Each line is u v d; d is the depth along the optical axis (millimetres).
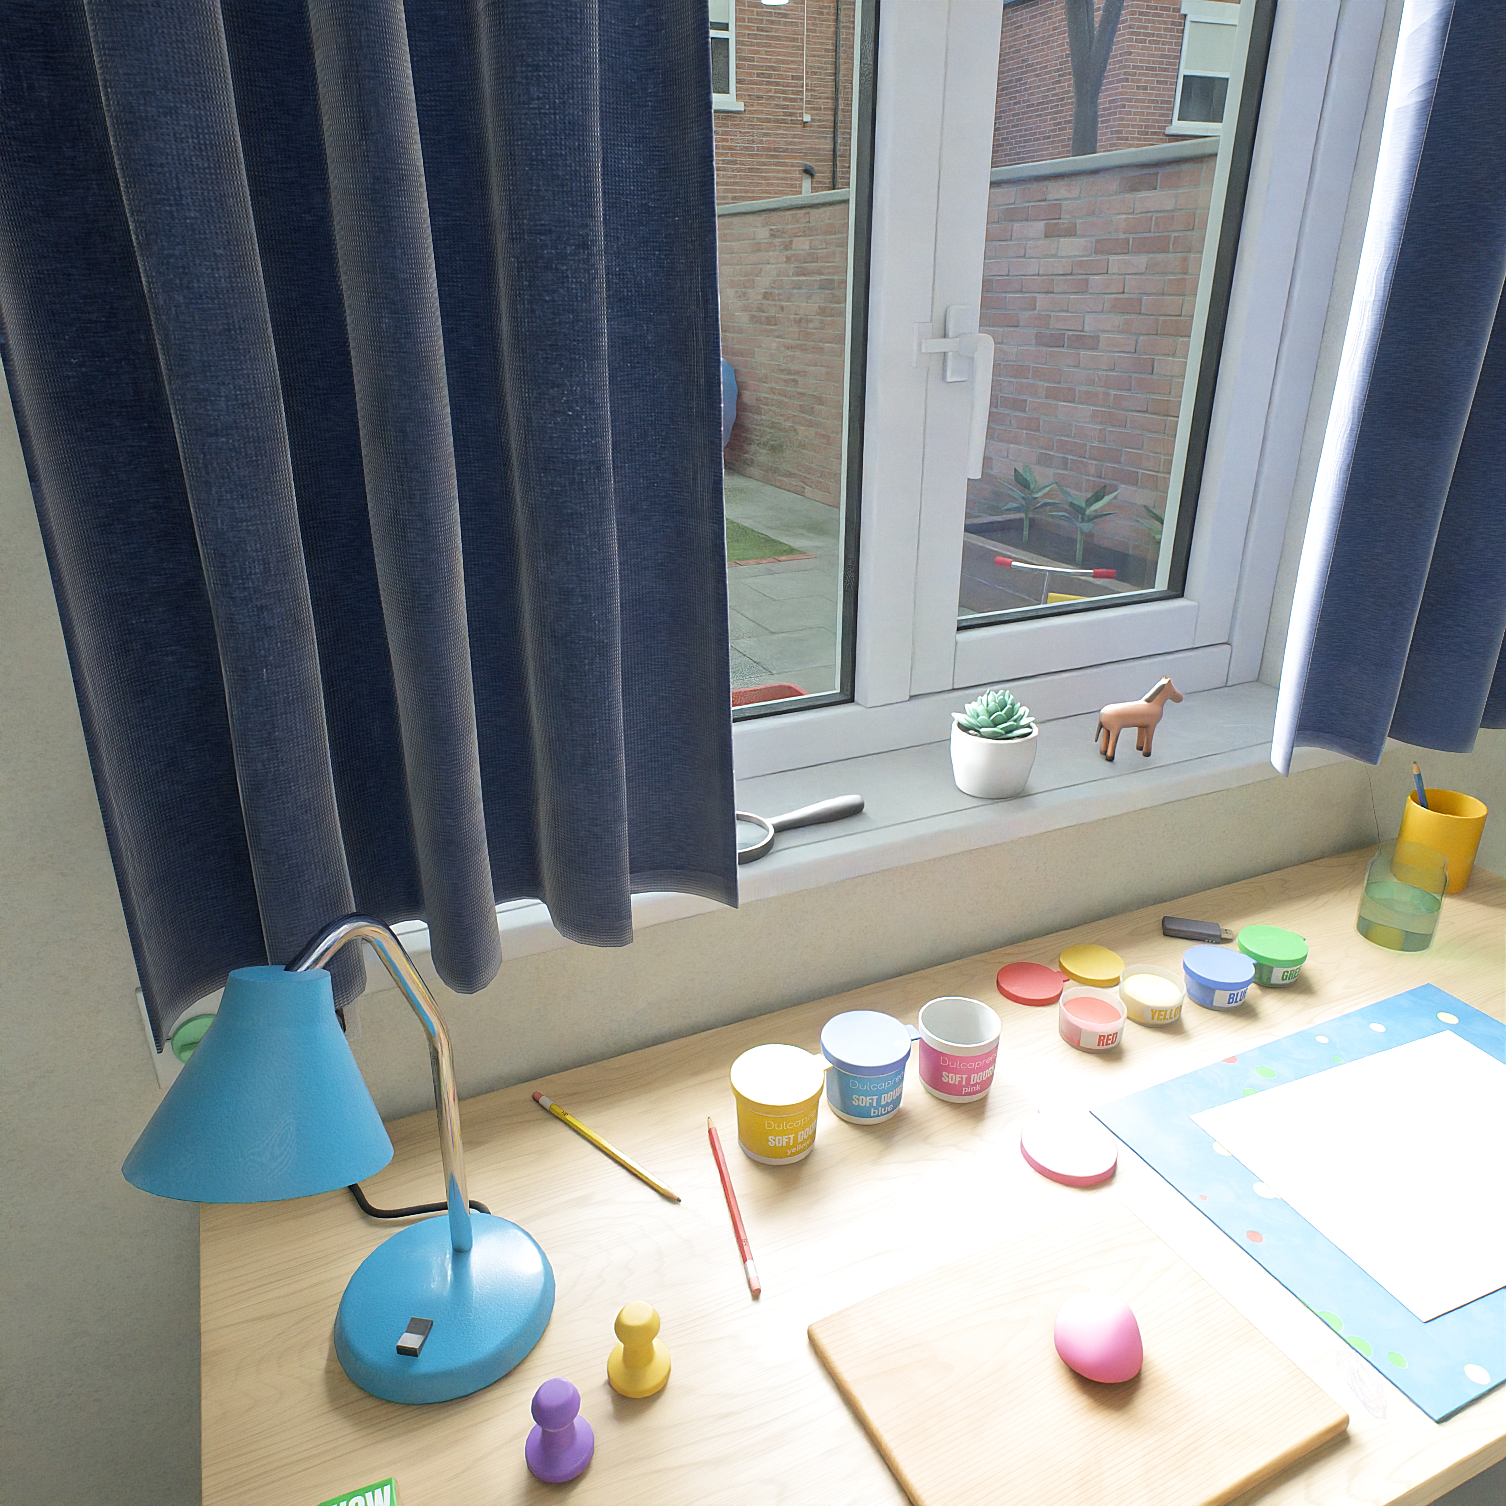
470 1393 697
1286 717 1101
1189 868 1275
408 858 841
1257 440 1299
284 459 635
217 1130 486
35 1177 840
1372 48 1168
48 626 717
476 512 767
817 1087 863
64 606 613
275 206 656
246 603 640
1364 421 1051
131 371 639
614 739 766
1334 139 1188
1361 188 1211
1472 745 1155
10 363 570
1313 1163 874
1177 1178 861
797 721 1164
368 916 603
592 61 612
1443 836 1235
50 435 616
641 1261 793
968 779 1113
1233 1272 784
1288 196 1196
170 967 741
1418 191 976
